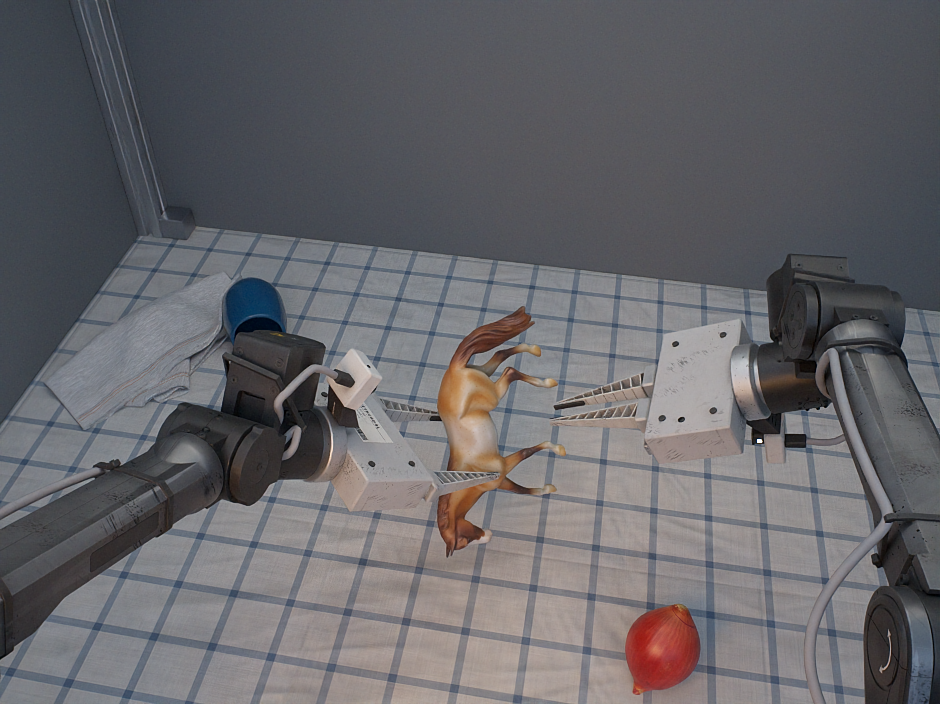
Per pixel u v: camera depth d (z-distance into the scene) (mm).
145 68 1229
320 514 1016
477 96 1176
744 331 792
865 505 1034
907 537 477
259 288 1179
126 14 1178
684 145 1174
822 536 1002
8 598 430
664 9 1057
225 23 1163
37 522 486
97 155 1248
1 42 1019
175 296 1244
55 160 1152
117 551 512
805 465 1076
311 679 874
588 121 1174
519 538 996
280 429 698
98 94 1224
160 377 1151
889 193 1170
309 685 870
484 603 937
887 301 634
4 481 1043
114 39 1189
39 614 457
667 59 1098
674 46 1085
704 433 720
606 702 861
